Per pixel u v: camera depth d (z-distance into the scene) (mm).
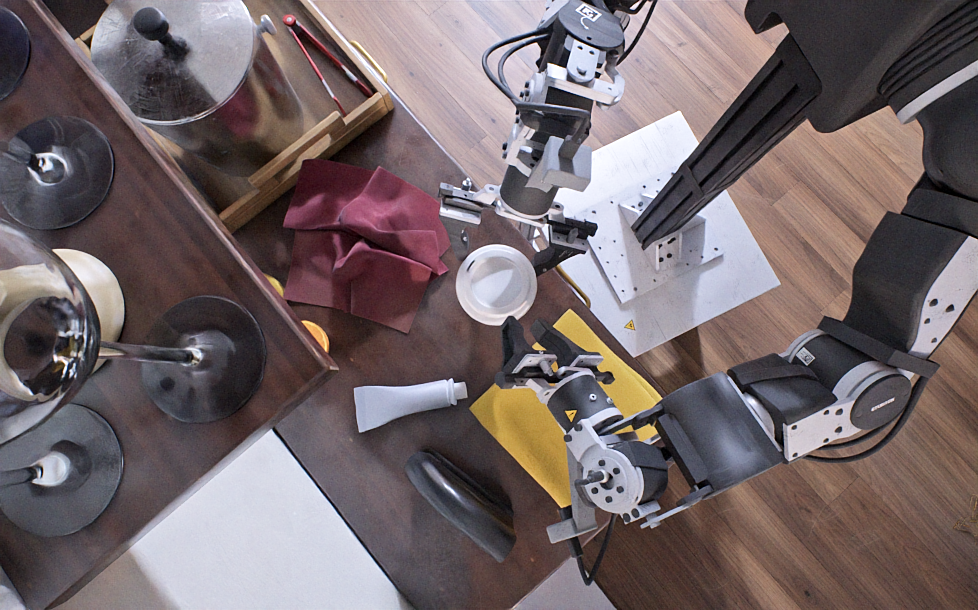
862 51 392
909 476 1457
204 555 413
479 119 1636
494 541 541
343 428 676
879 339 433
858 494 1454
